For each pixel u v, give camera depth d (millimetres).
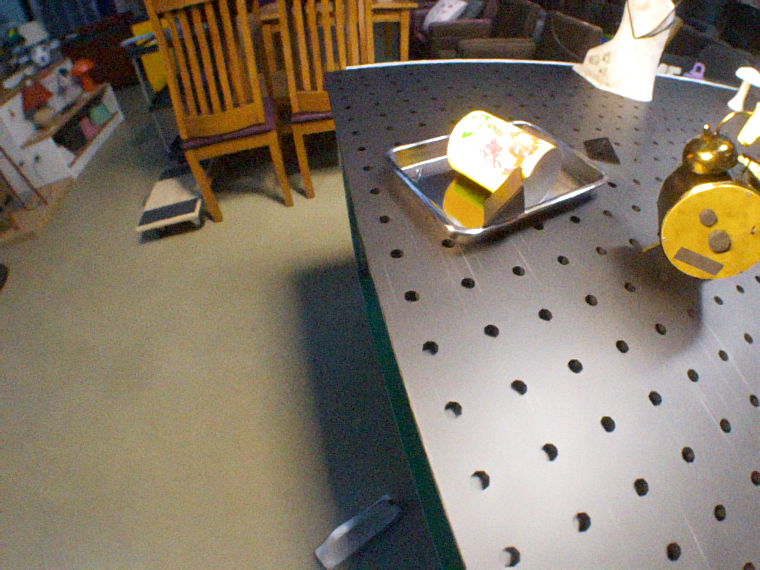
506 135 331
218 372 1084
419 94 579
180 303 1260
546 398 231
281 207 1689
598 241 343
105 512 699
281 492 854
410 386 233
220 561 694
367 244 322
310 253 1486
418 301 282
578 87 688
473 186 392
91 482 746
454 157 368
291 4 1375
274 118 1532
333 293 1349
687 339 265
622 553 159
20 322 1078
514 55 1846
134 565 622
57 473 727
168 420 943
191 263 1408
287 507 828
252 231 1563
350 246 1525
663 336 267
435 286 293
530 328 269
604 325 274
